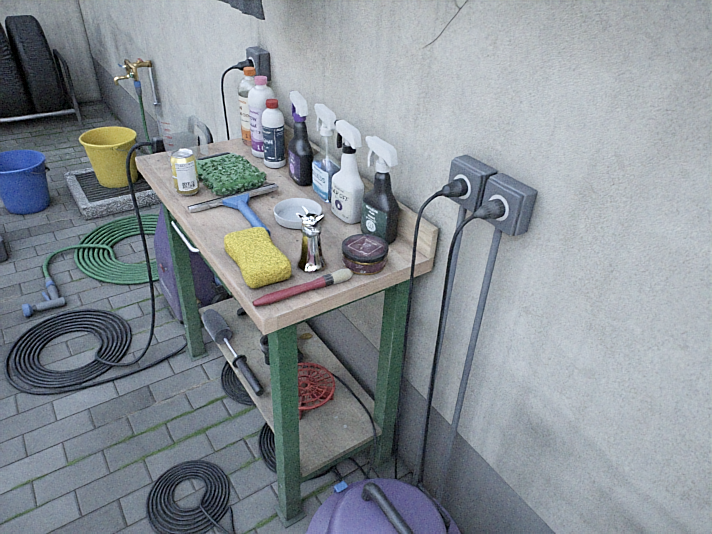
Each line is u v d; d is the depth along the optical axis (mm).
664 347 863
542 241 1005
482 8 968
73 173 3198
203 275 2158
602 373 979
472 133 1075
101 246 2656
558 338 1042
